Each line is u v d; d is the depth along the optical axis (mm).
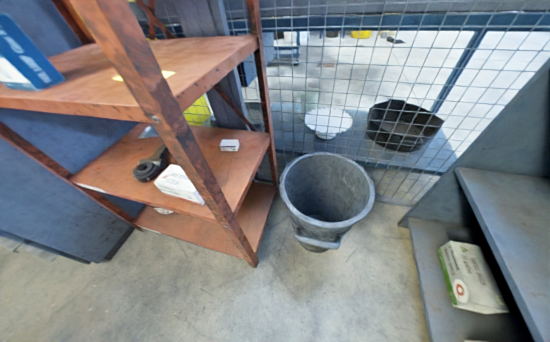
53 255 773
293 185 805
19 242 668
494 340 575
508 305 631
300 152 1129
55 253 756
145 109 261
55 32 643
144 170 658
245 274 883
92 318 793
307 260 907
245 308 788
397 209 1054
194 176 370
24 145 596
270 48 1236
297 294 811
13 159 596
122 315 795
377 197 994
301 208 974
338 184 832
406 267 847
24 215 639
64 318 798
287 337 712
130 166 743
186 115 1400
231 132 849
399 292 783
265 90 650
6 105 389
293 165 741
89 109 311
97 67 449
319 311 762
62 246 757
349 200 799
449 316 627
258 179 1167
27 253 1025
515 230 457
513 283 387
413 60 2645
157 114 262
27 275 939
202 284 864
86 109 314
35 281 916
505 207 502
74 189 773
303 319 748
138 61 214
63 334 758
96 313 805
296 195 870
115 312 804
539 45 2802
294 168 756
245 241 686
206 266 920
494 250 441
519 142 503
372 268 858
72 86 364
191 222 987
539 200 508
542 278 383
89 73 418
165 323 768
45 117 655
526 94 421
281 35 4030
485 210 501
